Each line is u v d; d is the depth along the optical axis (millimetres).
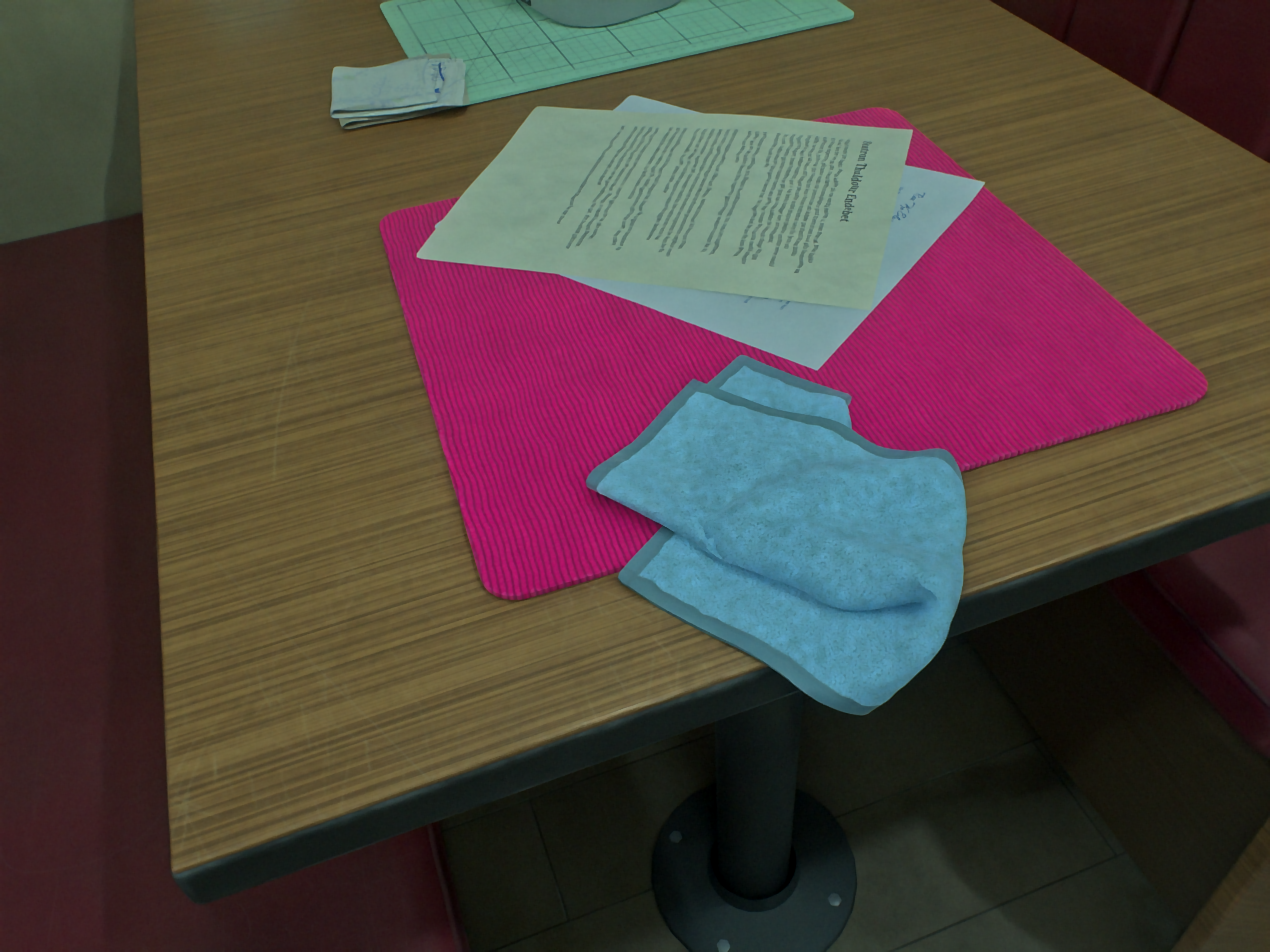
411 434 540
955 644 1329
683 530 463
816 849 1139
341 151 768
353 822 394
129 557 870
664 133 749
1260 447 496
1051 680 1063
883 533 452
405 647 443
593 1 874
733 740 899
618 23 897
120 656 796
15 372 1063
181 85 870
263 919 645
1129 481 485
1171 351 544
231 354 599
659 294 606
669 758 1239
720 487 483
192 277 659
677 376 554
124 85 1215
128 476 941
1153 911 1080
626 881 1136
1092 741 1023
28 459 966
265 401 566
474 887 1142
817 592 437
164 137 803
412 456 528
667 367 560
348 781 399
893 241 631
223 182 745
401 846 675
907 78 797
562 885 1137
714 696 425
